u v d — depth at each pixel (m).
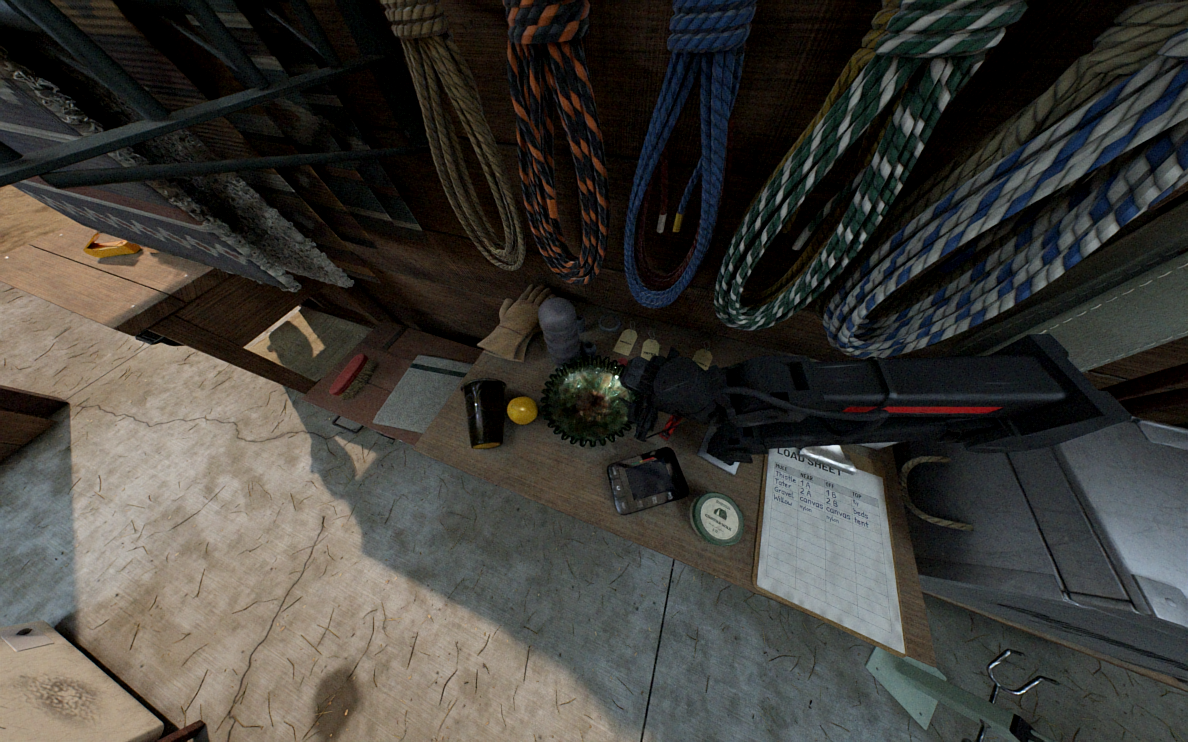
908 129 0.203
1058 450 0.357
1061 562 0.330
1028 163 0.203
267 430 1.428
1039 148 0.198
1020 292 0.250
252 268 0.432
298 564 1.112
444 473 1.292
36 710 0.781
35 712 0.776
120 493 1.274
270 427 1.436
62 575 1.109
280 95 0.331
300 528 1.181
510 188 0.397
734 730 0.856
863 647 0.949
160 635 1.004
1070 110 0.202
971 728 0.849
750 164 0.385
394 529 1.172
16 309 1.967
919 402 0.239
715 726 0.861
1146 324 0.249
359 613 1.026
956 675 0.909
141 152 0.377
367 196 0.543
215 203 0.427
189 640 0.995
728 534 0.430
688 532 0.463
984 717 0.702
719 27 0.192
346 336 1.370
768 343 0.659
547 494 0.500
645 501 0.463
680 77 0.224
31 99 0.256
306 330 1.396
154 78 0.341
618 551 1.113
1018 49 0.250
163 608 1.046
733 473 0.502
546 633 0.986
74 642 0.999
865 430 0.263
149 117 0.268
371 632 0.997
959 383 0.234
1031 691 0.887
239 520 1.203
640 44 0.326
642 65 0.340
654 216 0.496
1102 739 0.832
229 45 0.295
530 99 0.283
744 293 0.426
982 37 0.162
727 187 0.318
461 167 0.406
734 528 0.434
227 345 0.863
